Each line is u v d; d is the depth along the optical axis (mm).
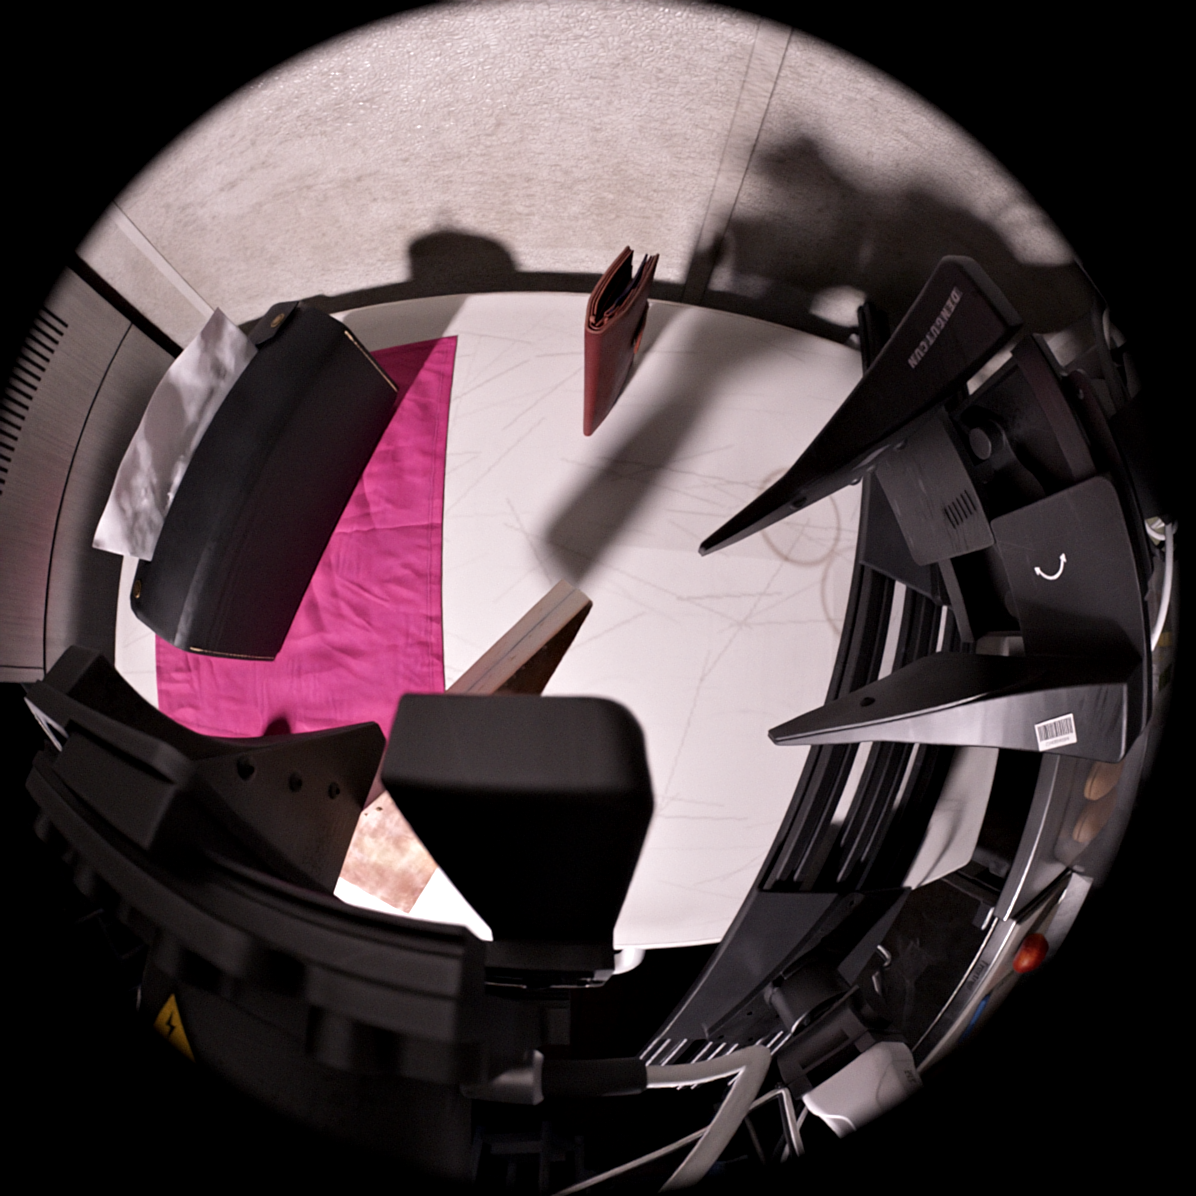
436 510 310
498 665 142
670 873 279
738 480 315
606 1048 960
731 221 291
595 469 315
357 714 292
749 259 339
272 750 79
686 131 188
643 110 171
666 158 225
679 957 1031
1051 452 51
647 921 273
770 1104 415
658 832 284
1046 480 57
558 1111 866
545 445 318
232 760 65
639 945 270
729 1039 209
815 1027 138
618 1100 886
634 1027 980
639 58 112
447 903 274
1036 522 55
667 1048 222
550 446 318
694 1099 871
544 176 259
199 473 193
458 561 307
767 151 188
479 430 319
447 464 316
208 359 166
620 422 320
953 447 80
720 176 235
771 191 236
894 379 70
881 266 277
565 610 129
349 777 114
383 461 315
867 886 263
